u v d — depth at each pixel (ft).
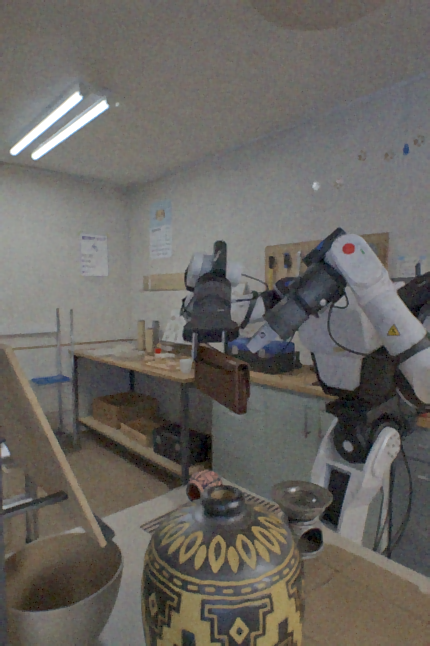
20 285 11.964
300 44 6.117
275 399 7.494
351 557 2.691
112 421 12.017
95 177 12.983
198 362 2.969
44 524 7.931
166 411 13.039
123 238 14.023
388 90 7.327
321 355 3.678
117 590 1.970
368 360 3.378
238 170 10.215
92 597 1.806
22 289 12.005
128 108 8.194
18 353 12.014
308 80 7.140
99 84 7.263
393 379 2.458
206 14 5.461
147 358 10.721
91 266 13.321
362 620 2.173
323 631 2.102
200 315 3.007
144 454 10.029
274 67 6.730
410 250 7.206
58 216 12.572
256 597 1.416
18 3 5.257
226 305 3.113
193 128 9.178
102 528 1.786
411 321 2.383
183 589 1.435
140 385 14.142
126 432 11.263
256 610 1.406
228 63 6.611
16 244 11.840
